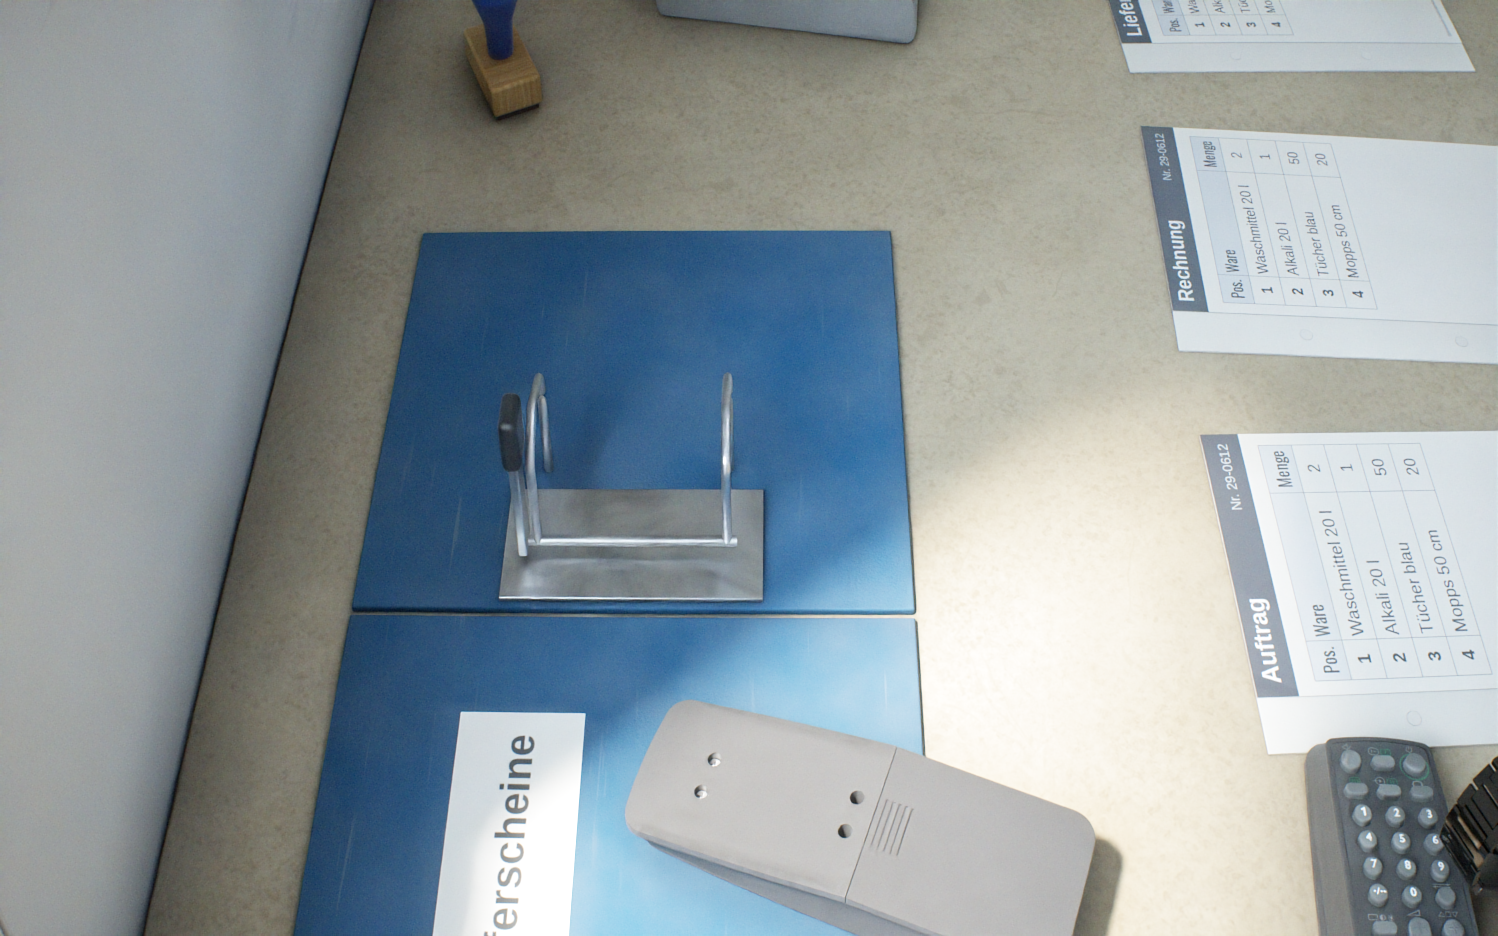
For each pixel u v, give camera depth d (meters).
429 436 0.764
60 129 0.546
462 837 0.636
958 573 0.716
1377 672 0.678
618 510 0.733
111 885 0.590
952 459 0.756
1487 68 0.938
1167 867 0.627
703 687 0.678
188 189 0.676
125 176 0.606
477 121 0.912
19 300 0.516
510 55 0.916
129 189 0.611
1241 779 0.650
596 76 0.935
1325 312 0.810
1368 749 0.638
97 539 0.582
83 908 0.563
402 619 0.701
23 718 0.518
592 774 0.653
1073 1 0.976
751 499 0.736
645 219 0.859
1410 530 0.724
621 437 0.762
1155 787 0.649
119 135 0.599
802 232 0.846
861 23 0.945
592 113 0.914
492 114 0.915
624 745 0.661
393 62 0.948
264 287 0.784
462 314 0.813
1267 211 0.857
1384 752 0.637
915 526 0.732
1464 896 0.588
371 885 0.624
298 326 0.815
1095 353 0.796
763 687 0.678
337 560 0.725
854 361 0.790
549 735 0.664
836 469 0.749
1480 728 0.660
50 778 0.539
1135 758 0.657
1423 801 0.619
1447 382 0.782
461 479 0.748
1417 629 0.691
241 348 0.749
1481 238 0.844
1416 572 0.710
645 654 0.688
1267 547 0.720
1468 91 0.924
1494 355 0.791
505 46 0.910
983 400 0.778
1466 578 0.707
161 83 0.642
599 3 0.979
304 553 0.727
